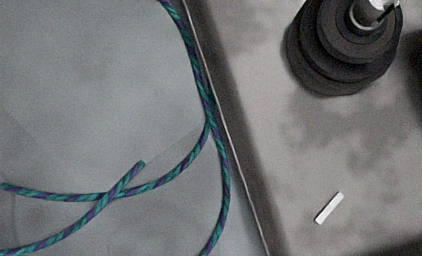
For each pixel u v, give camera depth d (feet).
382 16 1.117
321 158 1.411
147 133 1.417
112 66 1.428
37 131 1.413
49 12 1.437
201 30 1.381
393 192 1.408
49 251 1.390
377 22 1.150
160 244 1.396
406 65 1.433
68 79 1.424
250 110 1.418
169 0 1.444
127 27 1.437
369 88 1.427
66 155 1.409
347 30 1.195
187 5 1.347
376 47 1.197
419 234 1.395
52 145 1.411
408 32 1.440
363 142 1.416
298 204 1.402
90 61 1.429
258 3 1.440
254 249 1.399
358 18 1.135
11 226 1.394
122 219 1.399
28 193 1.380
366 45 1.197
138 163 1.390
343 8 1.199
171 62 1.431
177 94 1.425
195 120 1.421
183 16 1.441
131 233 1.397
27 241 1.392
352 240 1.397
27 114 1.416
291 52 1.368
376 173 1.411
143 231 1.398
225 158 1.392
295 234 1.396
